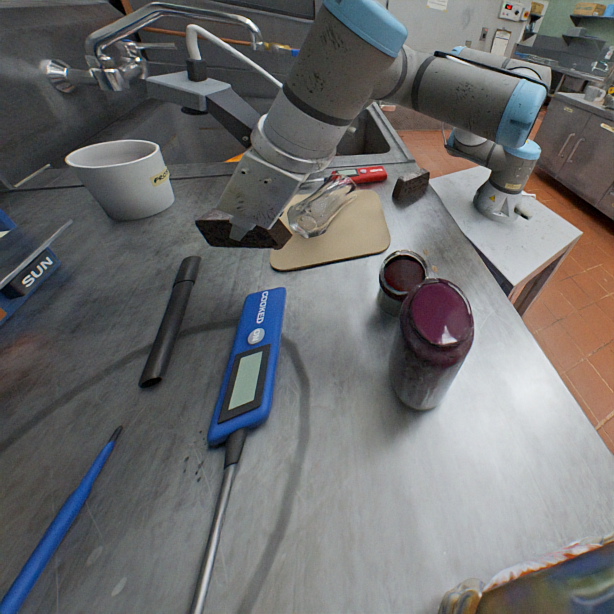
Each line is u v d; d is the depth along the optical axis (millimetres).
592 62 5036
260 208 228
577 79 4714
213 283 321
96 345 260
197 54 203
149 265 329
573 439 260
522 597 130
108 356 254
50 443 212
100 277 310
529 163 561
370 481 215
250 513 197
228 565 182
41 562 174
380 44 175
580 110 2080
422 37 2503
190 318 287
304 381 257
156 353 248
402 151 703
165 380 245
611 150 1889
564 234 633
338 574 184
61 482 200
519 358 310
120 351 258
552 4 5808
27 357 249
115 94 595
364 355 283
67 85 473
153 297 299
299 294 326
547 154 2381
